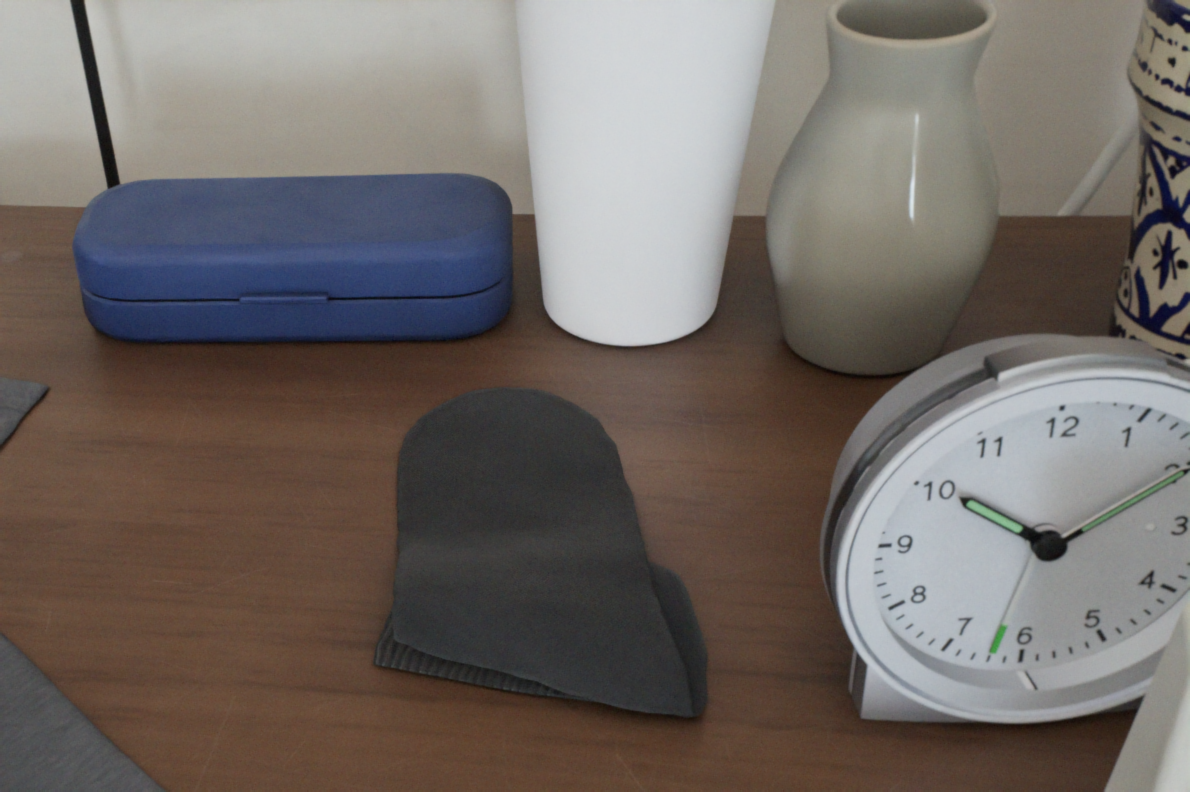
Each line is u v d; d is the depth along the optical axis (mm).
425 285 570
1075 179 715
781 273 539
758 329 577
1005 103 701
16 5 752
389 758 427
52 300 632
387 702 443
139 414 564
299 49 739
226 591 485
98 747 435
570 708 436
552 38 512
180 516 516
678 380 556
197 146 777
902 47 483
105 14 746
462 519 500
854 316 527
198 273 577
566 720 433
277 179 613
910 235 506
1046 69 690
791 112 718
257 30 738
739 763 417
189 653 465
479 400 551
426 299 574
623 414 542
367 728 436
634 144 520
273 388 571
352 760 427
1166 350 528
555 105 526
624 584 454
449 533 495
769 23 519
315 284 574
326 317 582
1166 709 335
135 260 578
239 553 499
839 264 517
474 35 721
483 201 586
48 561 503
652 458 522
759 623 457
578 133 526
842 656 445
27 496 531
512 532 492
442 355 580
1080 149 707
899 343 534
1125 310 538
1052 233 613
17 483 537
